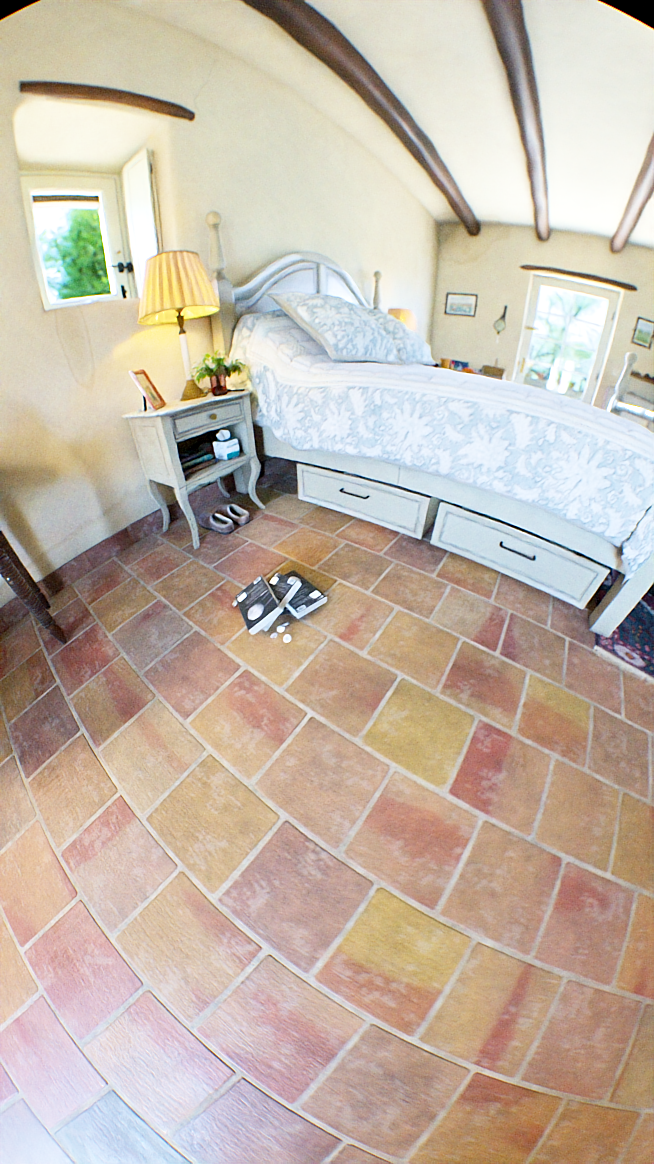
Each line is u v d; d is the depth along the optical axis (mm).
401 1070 188
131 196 598
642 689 747
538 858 472
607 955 264
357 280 1709
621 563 785
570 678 818
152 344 1018
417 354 1689
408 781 650
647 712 683
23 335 598
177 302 767
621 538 677
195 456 1276
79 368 837
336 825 584
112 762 663
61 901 387
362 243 1508
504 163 779
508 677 844
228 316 1108
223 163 609
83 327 753
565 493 723
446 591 1137
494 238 1830
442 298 2670
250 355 1151
